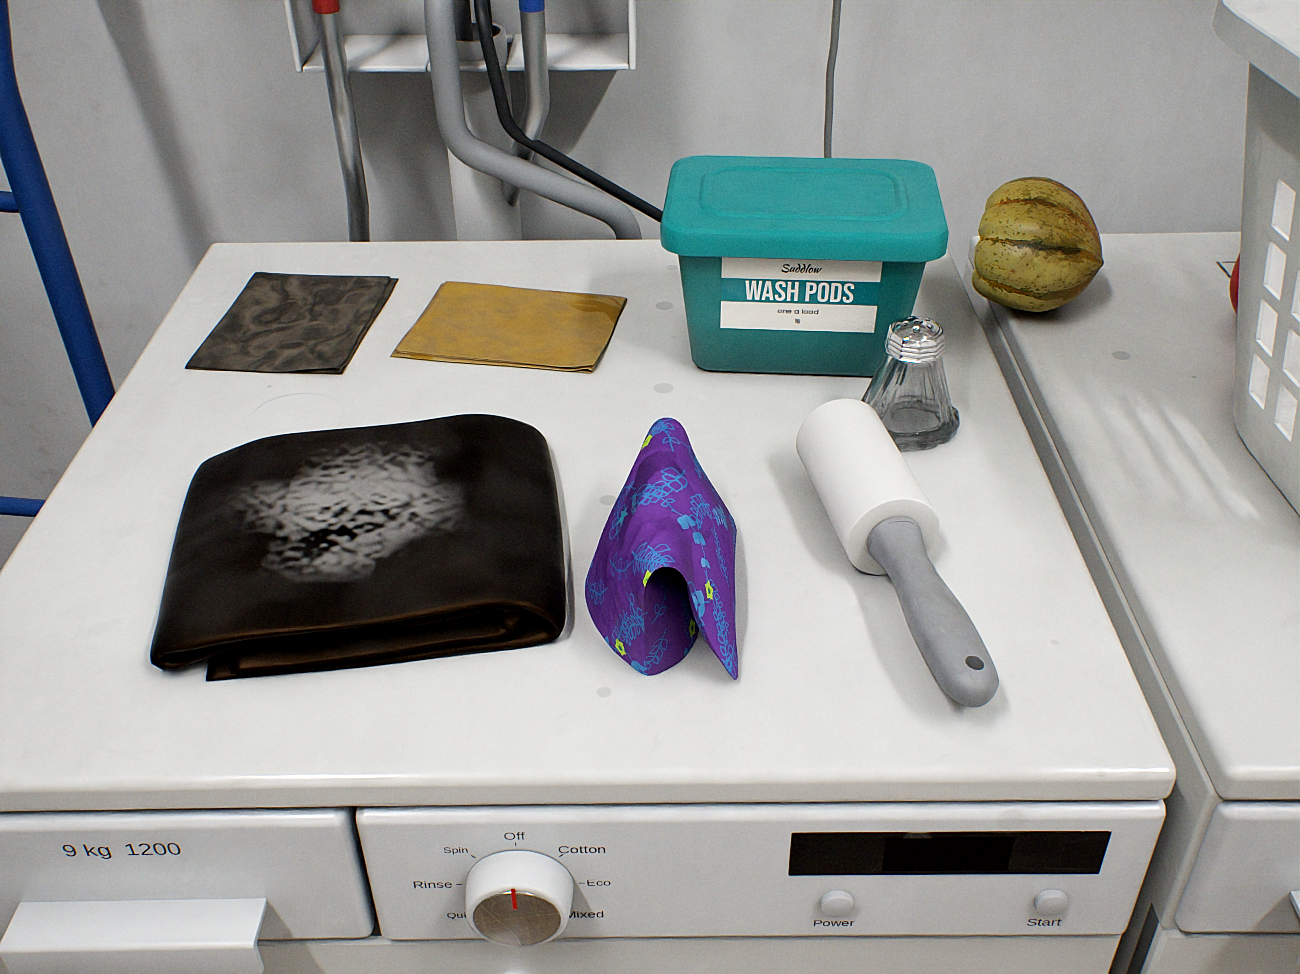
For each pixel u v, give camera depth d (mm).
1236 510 730
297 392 844
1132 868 611
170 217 1130
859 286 801
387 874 612
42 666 636
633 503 633
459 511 682
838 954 659
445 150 1094
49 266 939
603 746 589
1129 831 594
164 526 727
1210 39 1042
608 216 1029
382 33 1032
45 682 627
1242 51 656
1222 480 754
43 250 931
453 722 602
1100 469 764
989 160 1102
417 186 1114
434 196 1119
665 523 602
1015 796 583
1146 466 766
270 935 640
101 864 606
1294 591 673
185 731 599
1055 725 597
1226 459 771
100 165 1102
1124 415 812
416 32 1032
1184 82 1063
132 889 617
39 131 1084
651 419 814
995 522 723
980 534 714
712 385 847
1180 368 858
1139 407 819
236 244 1029
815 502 740
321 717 606
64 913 617
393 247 1022
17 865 606
